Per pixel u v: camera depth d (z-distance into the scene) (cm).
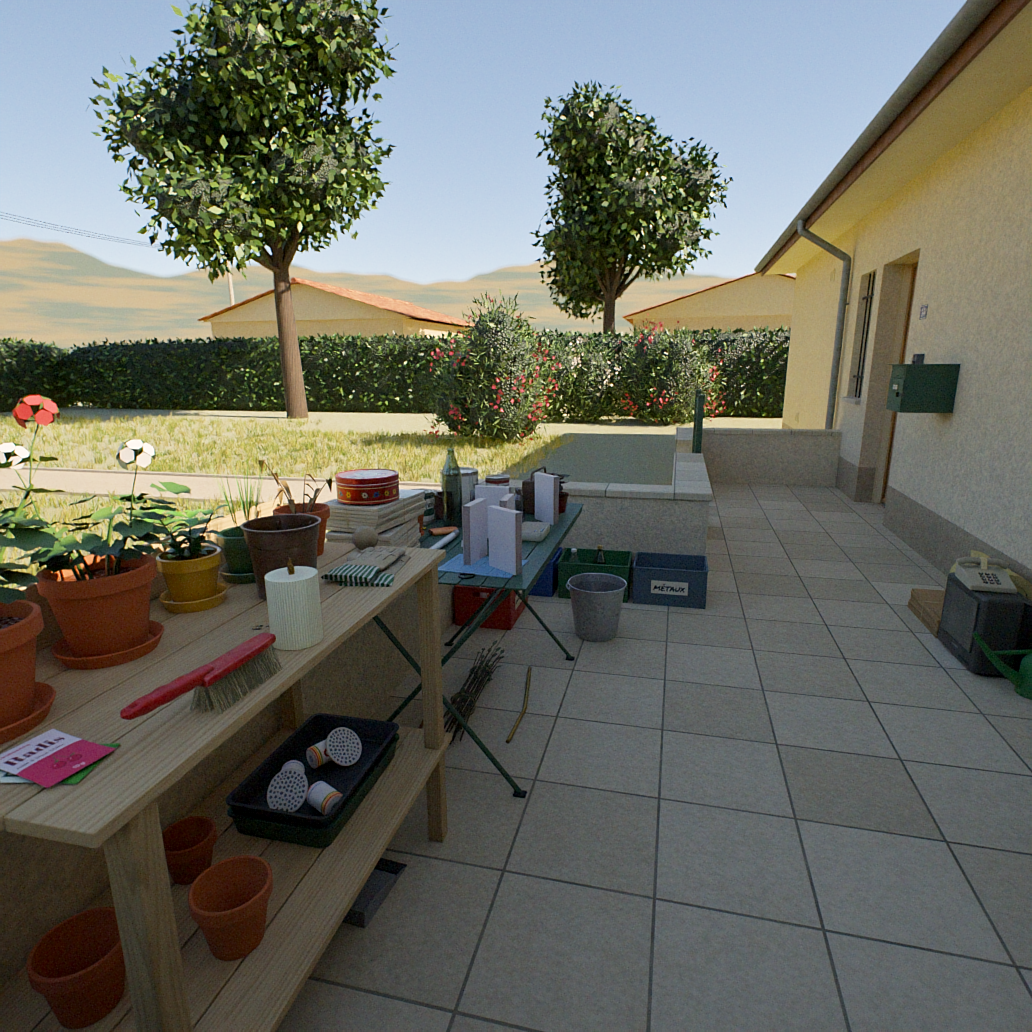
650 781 211.5
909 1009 137.5
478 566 199.4
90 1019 104.4
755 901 164.6
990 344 368.4
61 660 105.9
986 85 339.9
